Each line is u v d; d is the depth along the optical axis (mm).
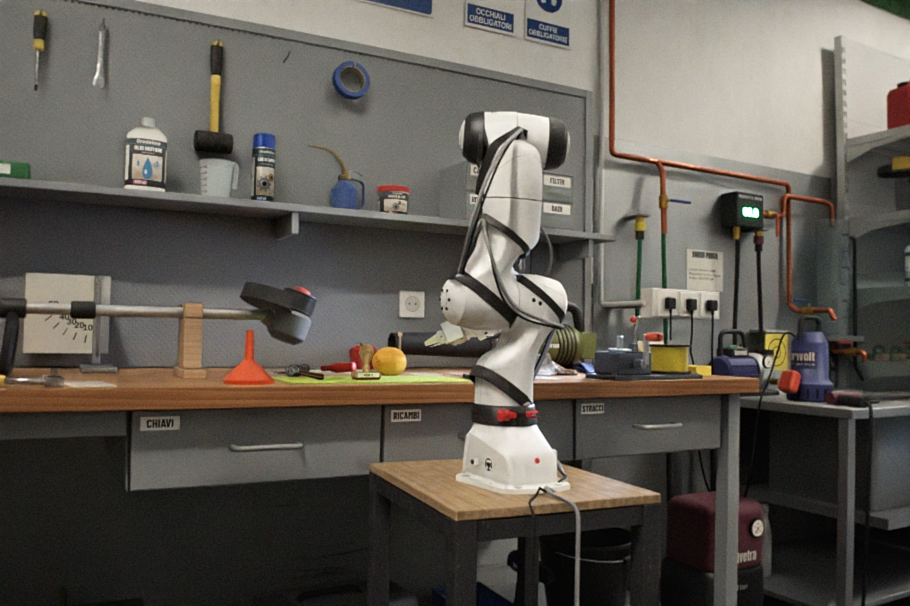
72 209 1965
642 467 2872
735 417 2101
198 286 2111
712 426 2061
